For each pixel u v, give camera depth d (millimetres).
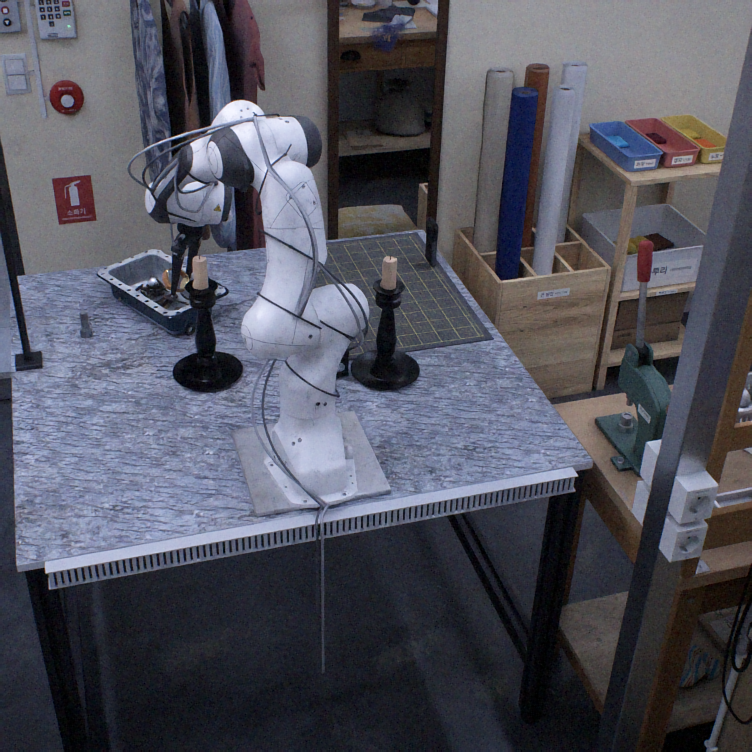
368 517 2102
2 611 2988
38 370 2475
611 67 3733
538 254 3653
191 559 2028
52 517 2058
